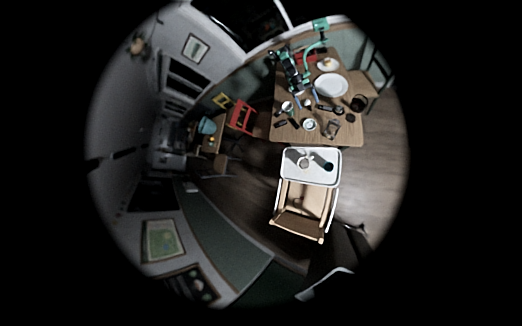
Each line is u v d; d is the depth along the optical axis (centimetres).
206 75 134.9
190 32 54.9
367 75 39.4
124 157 119.4
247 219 157.1
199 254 80.9
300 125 63.8
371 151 59.5
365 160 63.8
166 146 482.8
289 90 69.6
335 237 41.1
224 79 143.3
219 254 90.6
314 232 36.7
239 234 145.0
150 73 109.3
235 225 171.0
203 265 65.4
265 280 59.7
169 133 475.3
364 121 67.9
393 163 36.1
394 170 33.9
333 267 17.4
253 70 116.0
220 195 225.9
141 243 50.2
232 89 170.8
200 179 325.1
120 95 60.6
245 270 69.8
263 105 189.9
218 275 56.4
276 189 136.7
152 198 157.3
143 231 69.5
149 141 388.6
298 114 66.1
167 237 85.3
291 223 48.9
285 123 70.8
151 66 93.1
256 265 79.2
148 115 246.9
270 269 78.5
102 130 42.6
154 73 112.3
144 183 197.3
